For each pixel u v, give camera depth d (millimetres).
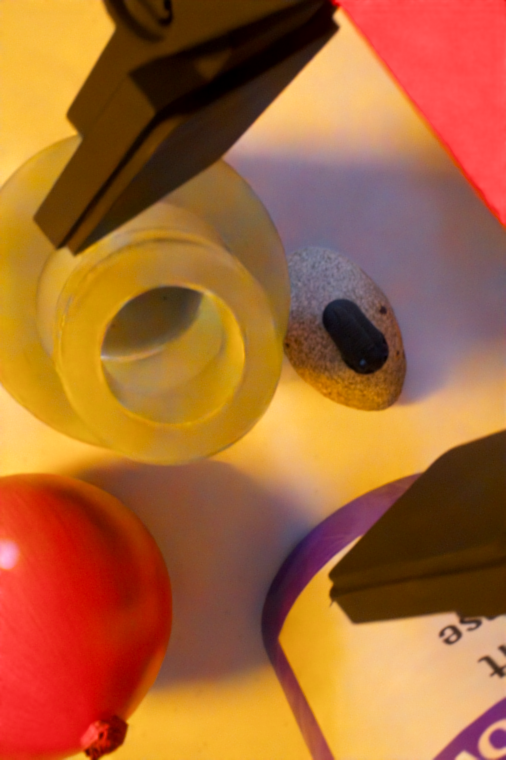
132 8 103
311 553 323
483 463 138
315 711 267
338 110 321
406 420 342
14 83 302
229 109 121
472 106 72
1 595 254
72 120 132
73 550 263
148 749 345
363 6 74
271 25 108
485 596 115
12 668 252
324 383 317
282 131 319
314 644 284
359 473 342
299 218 324
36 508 269
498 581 112
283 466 337
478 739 206
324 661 274
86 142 117
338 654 269
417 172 329
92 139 116
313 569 314
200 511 334
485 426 347
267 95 131
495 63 68
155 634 276
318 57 317
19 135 305
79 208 127
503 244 338
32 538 262
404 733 225
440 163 330
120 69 119
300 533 342
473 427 347
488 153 74
